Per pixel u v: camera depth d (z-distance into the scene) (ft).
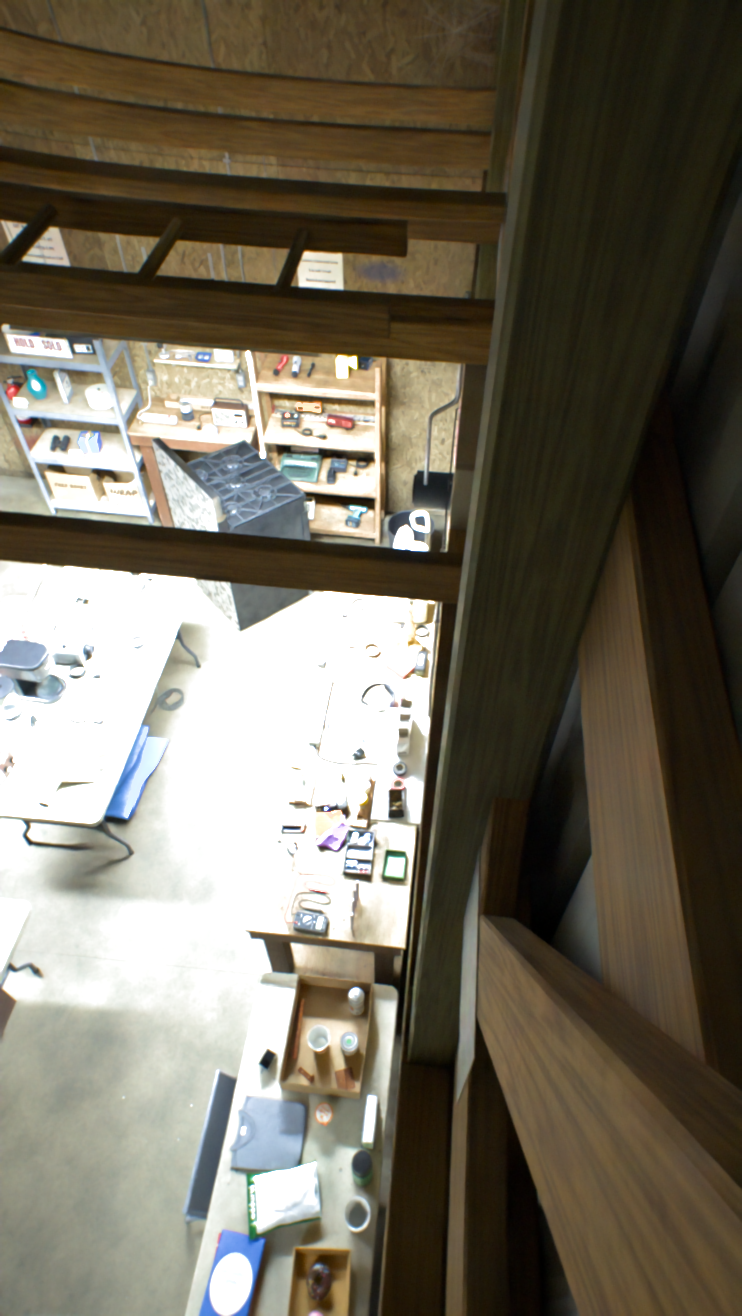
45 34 14.485
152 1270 10.998
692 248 1.170
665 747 1.154
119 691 14.172
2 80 8.652
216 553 4.318
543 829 2.919
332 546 4.283
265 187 6.650
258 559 4.316
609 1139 0.817
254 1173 9.395
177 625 15.277
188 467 16.015
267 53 14.102
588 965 2.022
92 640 14.808
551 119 1.071
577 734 2.414
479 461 1.703
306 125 8.436
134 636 14.900
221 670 17.664
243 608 17.954
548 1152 1.125
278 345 6.125
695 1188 0.587
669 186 1.115
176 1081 12.360
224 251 16.597
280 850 11.625
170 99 9.579
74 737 13.519
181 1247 11.127
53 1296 10.906
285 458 19.509
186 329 6.117
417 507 9.492
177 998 13.132
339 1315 8.807
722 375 1.426
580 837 2.263
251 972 13.404
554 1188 1.069
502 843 2.467
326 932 10.852
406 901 11.149
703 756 1.144
